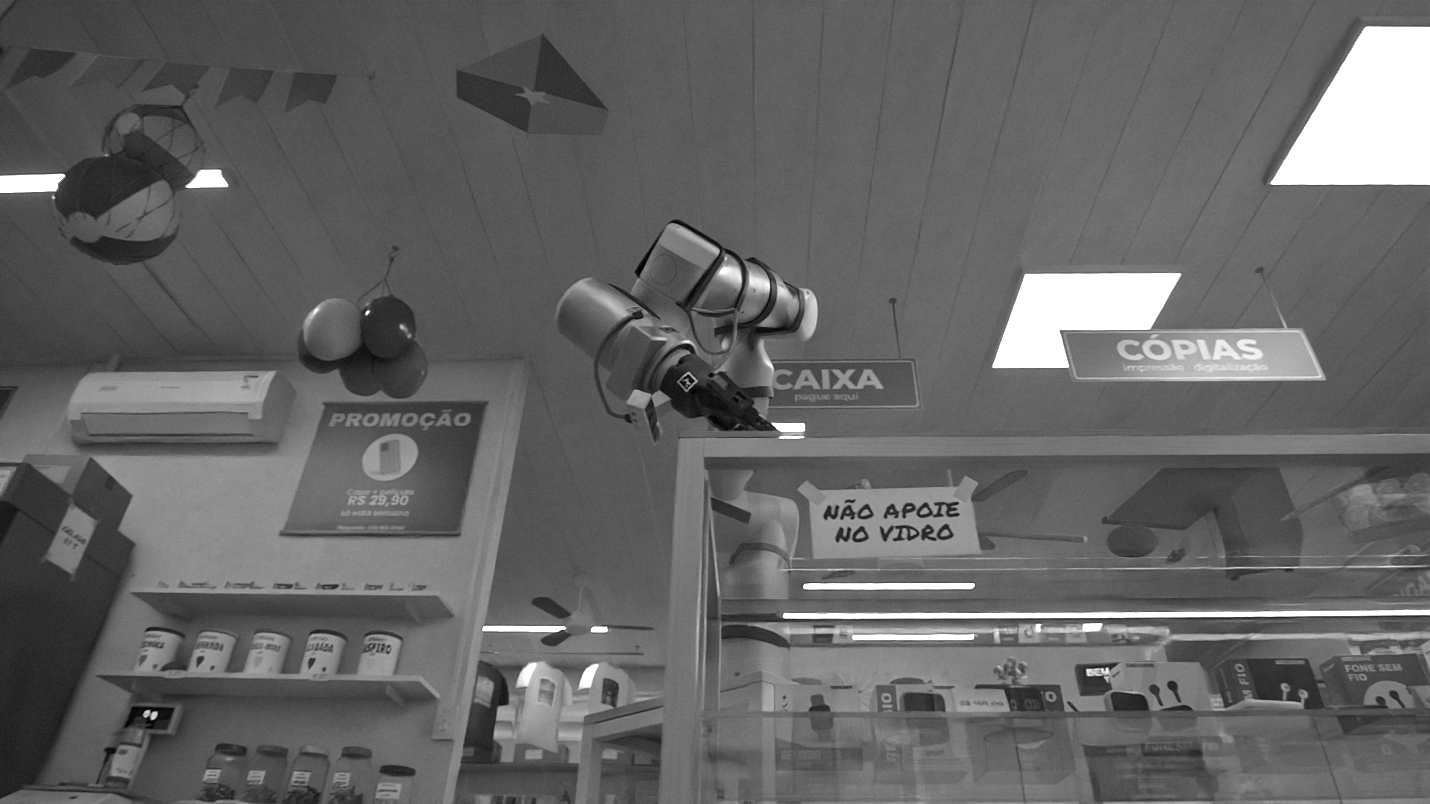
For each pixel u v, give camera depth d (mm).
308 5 2495
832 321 3635
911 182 3013
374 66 2661
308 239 3281
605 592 6079
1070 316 3225
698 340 1325
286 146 2918
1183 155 2891
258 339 3790
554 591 6081
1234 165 2921
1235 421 4204
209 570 3307
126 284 3502
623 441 4436
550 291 3507
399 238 3272
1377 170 2877
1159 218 3127
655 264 1240
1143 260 3305
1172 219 3129
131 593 3260
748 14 2506
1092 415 4179
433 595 3000
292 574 3288
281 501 3473
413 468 3530
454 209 3148
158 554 3352
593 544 5441
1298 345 3113
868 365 3332
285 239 3282
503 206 3133
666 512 5070
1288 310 3526
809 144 2887
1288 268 3324
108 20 2535
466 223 3204
